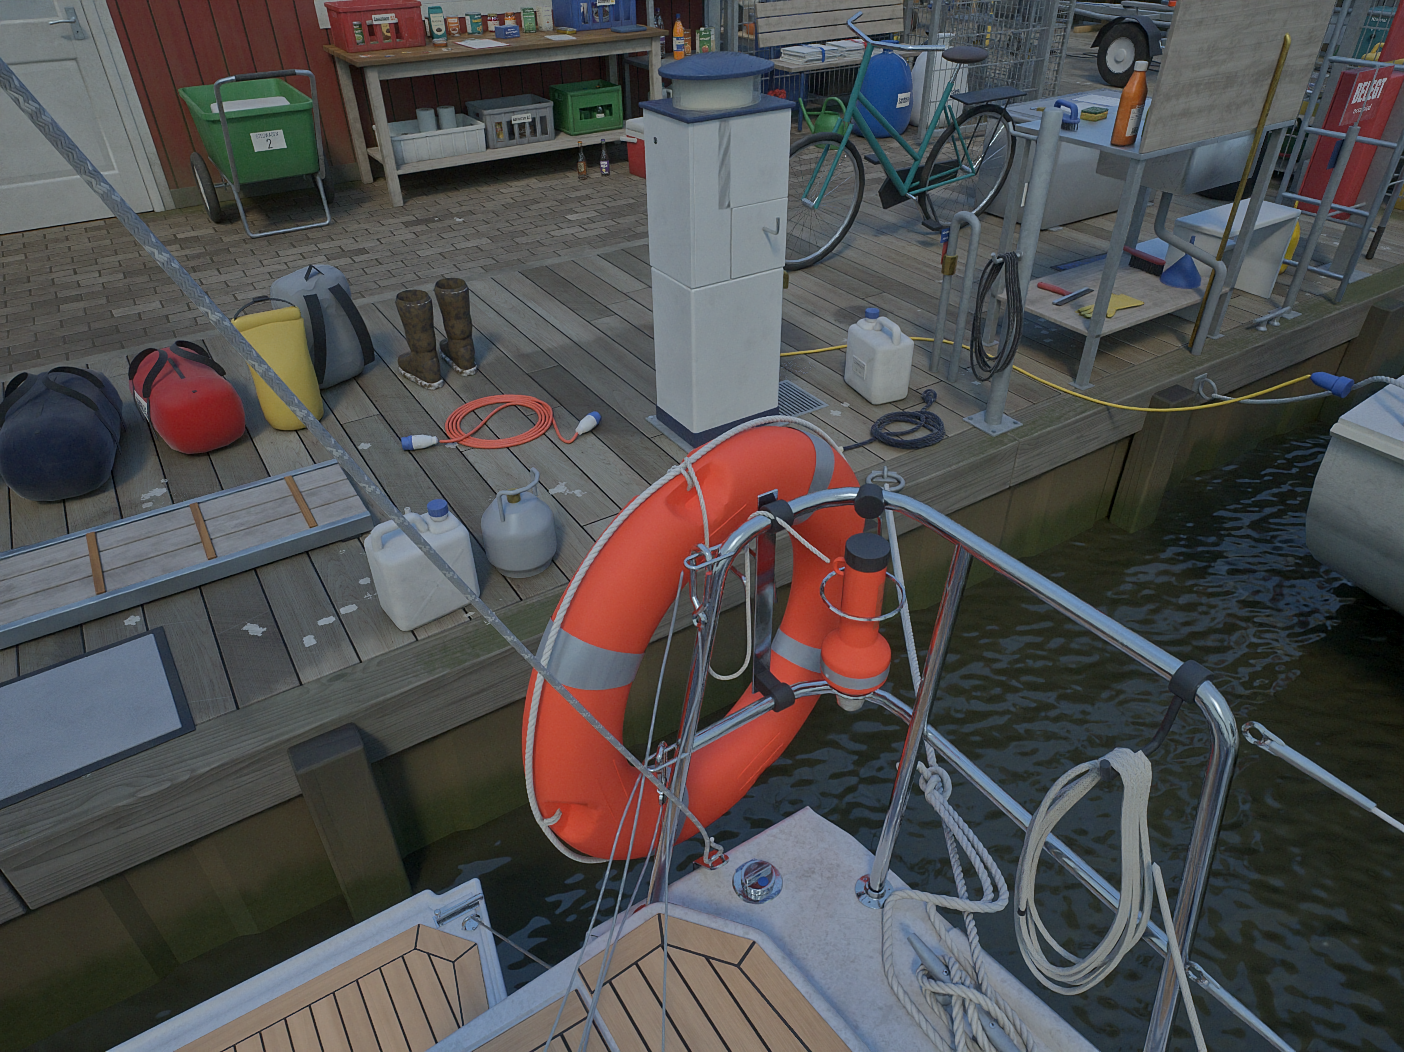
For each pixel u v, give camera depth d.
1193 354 3.776
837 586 1.618
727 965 1.245
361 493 2.995
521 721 2.598
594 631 1.173
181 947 2.355
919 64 6.919
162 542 2.679
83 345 3.971
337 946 1.850
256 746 2.129
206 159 5.557
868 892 1.427
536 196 5.729
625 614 1.185
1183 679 0.911
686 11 6.726
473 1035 1.179
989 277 2.978
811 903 1.431
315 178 5.648
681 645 2.817
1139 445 3.701
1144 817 0.944
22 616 2.416
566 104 6.074
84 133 5.185
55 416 2.887
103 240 5.120
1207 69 3.002
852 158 4.373
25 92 0.342
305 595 2.573
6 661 2.368
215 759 2.098
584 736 1.223
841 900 1.432
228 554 2.621
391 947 1.832
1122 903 0.979
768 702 1.339
